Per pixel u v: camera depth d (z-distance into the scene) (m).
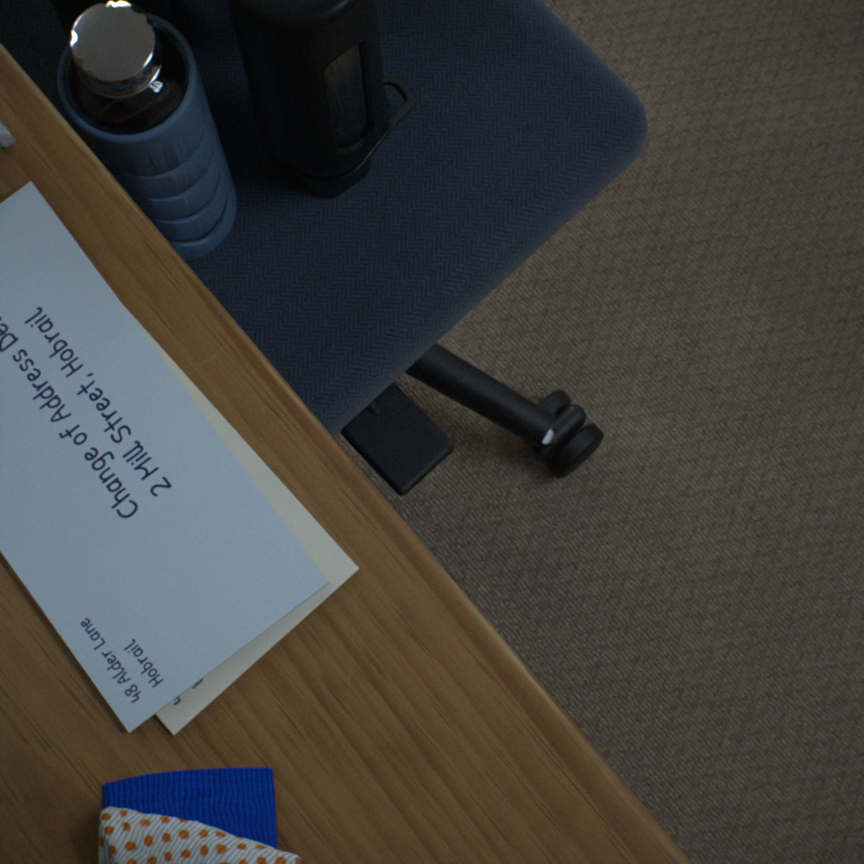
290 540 0.904
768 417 1.674
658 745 1.618
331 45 1.031
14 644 0.900
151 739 0.890
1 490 0.911
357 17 1.024
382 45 1.292
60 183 0.947
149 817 0.868
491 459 1.671
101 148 1.083
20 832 0.882
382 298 1.256
